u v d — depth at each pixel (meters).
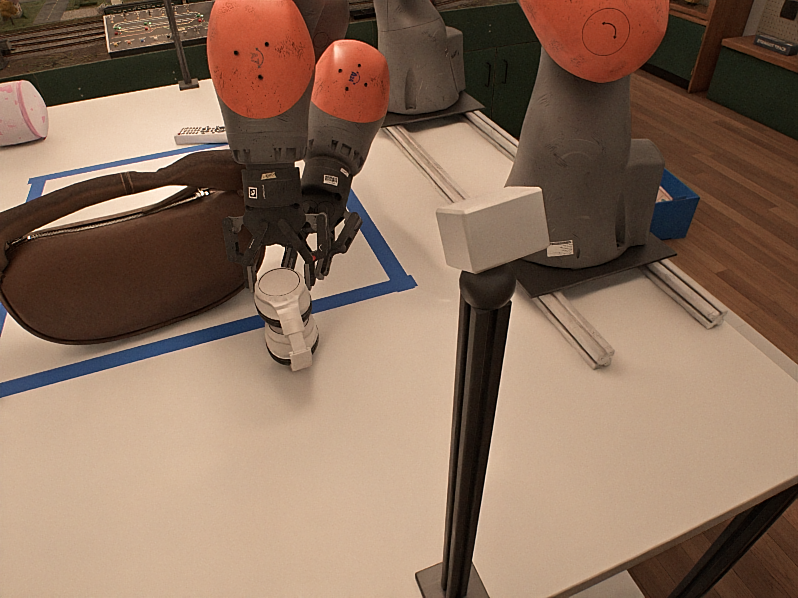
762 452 0.639
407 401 0.716
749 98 3.505
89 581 0.546
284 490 0.623
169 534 0.585
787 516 1.484
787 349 1.967
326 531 0.585
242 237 0.799
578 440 0.663
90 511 0.606
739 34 3.728
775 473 0.617
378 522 0.591
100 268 0.731
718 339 0.784
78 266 0.717
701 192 2.829
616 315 0.829
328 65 0.793
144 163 1.267
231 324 0.837
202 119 1.455
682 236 2.512
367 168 1.210
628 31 0.614
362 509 0.603
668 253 0.885
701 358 0.757
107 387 0.747
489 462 0.644
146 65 2.296
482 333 0.272
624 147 0.790
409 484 0.625
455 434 0.348
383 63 0.816
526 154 0.827
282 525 0.591
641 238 0.894
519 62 2.974
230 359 0.782
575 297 0.863
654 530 0.573
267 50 0.602
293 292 0.704
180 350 0.798
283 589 0.539
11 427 0.697
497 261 0.232
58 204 0.683
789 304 2.152
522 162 0.843
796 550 1.410
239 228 0.716
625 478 0.621
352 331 0.819
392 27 1.259
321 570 0.553
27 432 0.690
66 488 0.628
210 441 0.676
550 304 0.810
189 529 0.589
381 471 0.639
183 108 1.521
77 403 0.726
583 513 0.591
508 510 0.597
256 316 0.849
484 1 2.832
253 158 0.652
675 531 0.571
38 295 0.699
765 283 2.255
